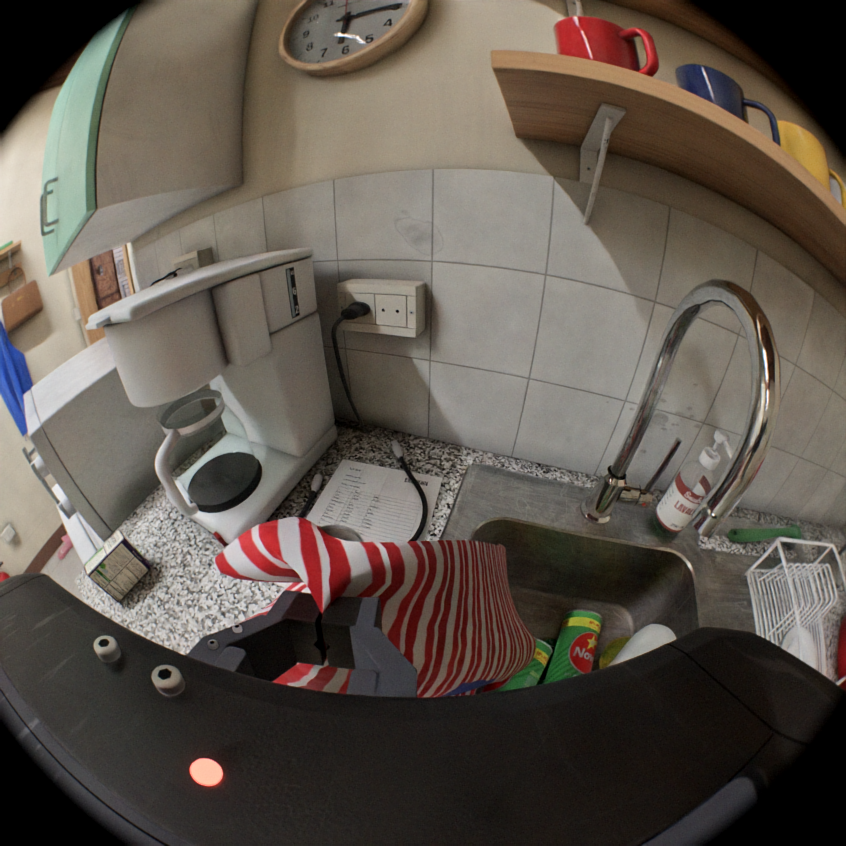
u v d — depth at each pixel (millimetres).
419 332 425
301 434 448
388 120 283
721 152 90
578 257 313
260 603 308
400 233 374
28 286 573
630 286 305
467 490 460
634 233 266
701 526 146
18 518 695
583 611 387
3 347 507
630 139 161
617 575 402
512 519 418
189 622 267
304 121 303
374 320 422
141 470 445
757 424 105
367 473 491
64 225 194
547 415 453
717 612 245
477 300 395
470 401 489
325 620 72
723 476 132
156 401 255
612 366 372
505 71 106
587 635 352
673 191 214
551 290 351
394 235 379
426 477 485
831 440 202
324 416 498
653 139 139
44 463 240
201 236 472
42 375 870
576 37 79
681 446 384
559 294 350
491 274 368
